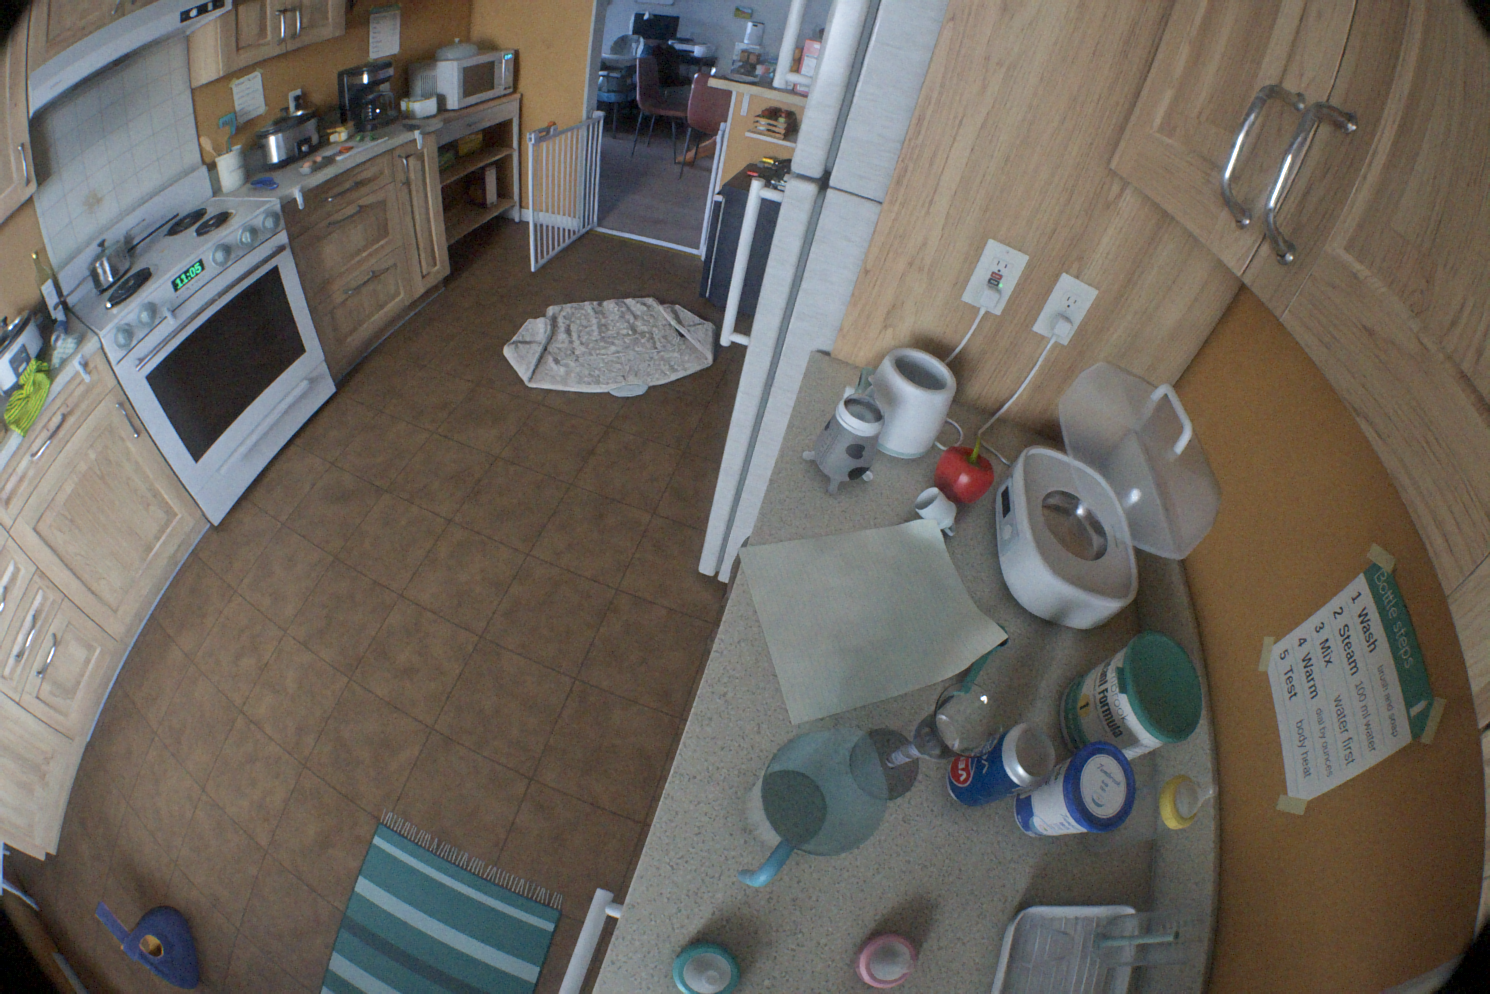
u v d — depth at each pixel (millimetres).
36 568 451
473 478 1690
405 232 1861
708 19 4310
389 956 710
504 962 801
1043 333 761
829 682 535
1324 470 376
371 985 632
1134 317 687
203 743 849
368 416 1764
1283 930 181
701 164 4208
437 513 1572
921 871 411
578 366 2117
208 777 795
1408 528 230
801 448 756
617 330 2321
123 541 832
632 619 1492
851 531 675
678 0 4184
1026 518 631
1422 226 91
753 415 1096
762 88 1902
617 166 3887
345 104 1466
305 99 1368
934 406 705
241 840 734
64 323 530
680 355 2279
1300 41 150
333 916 723
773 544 639
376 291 1836
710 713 493
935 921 375
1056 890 396
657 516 1744
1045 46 464
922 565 659
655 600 1547
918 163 643
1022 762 386
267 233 1122
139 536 904
